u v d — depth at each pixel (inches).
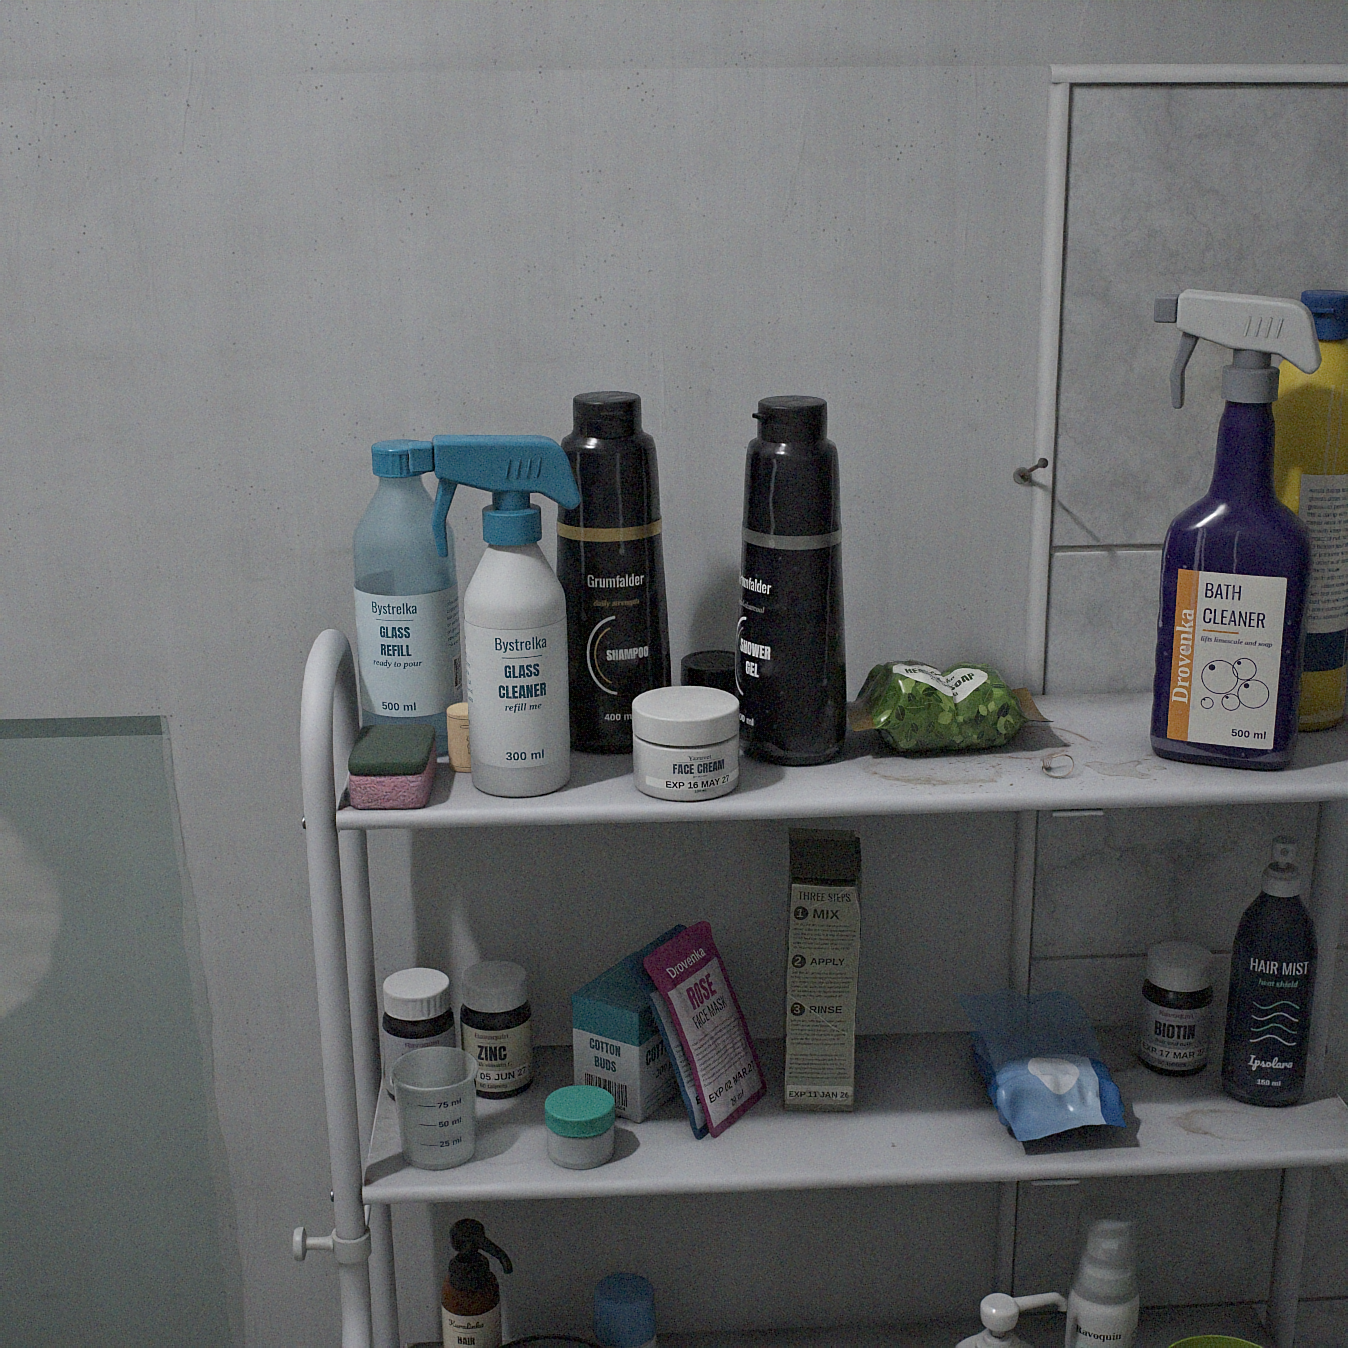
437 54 48.23
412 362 50.47
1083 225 49.90
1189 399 51.39
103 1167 56.95
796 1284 59.35
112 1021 55.56
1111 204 49.78
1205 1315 59.27
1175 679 47.68
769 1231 58.74
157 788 53.54
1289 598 46.21
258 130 48.56
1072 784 47.01
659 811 46.04
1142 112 49.13
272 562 51.86
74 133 48.35
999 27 48.70
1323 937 54.15
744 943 55.84
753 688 48.15
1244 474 46.07
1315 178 49.83
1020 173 49.81
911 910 55.80
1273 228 50.16
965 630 53.38
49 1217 57.36
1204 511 46.61
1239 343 45.44
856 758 48.88
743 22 48.37
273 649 52.57
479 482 44.80
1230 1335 58.32
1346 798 46.88
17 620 51.97
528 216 49.52
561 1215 58.21
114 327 49.82
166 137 48.49
